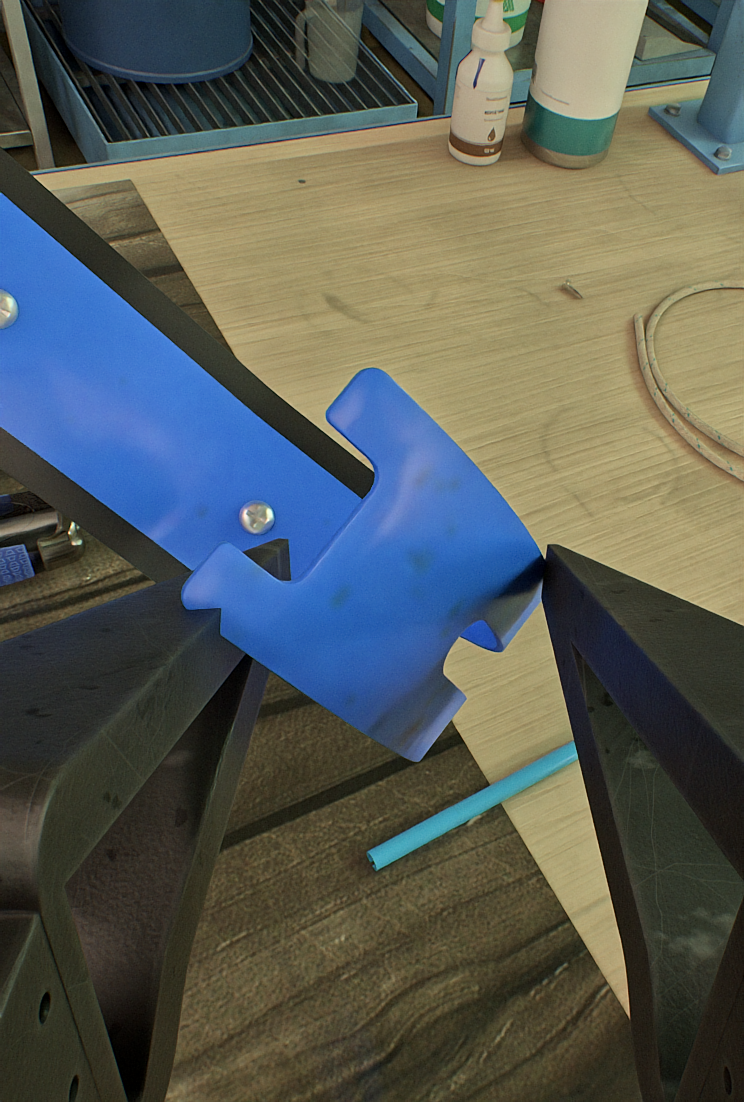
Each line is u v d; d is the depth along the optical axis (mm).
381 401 114
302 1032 327
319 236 605
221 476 213
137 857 107
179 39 1942
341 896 357
